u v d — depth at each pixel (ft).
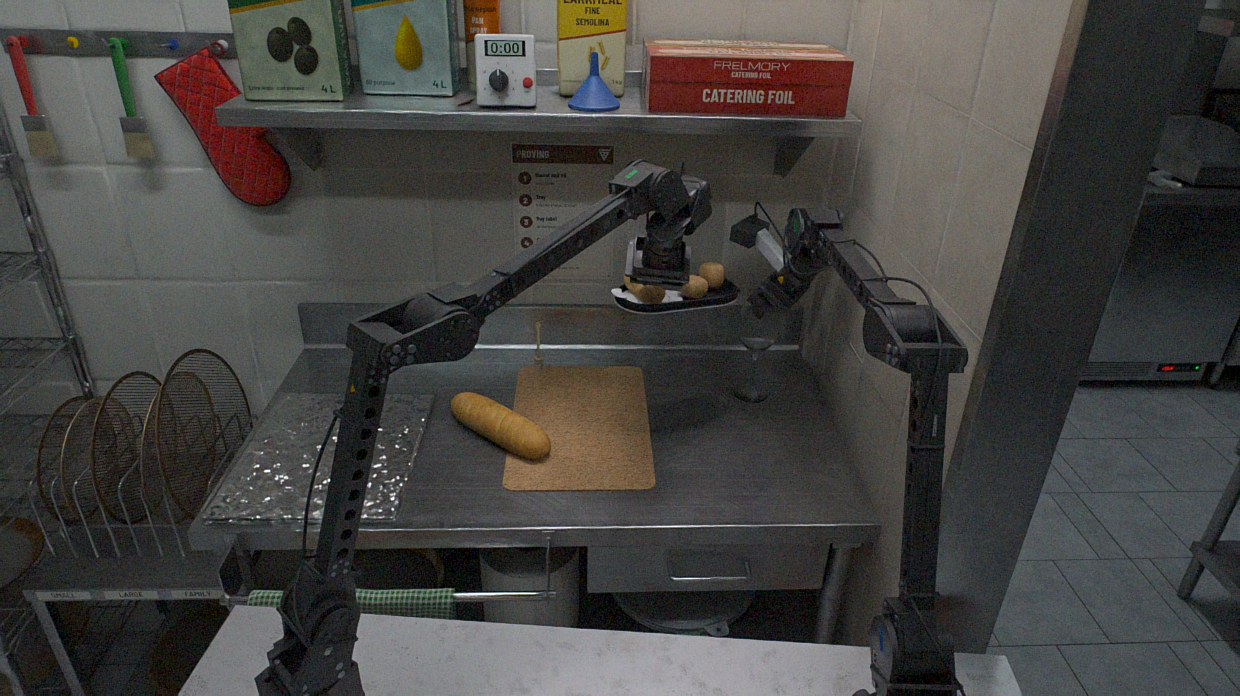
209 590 5.059
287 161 5.254
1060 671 7.096
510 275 3.343
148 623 7.117
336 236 5.515
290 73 4.385
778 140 5.351
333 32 4.317
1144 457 10.026
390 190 5.383
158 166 5.226
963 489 3.642
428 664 3.712
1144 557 8.421
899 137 4.321
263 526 4.144
